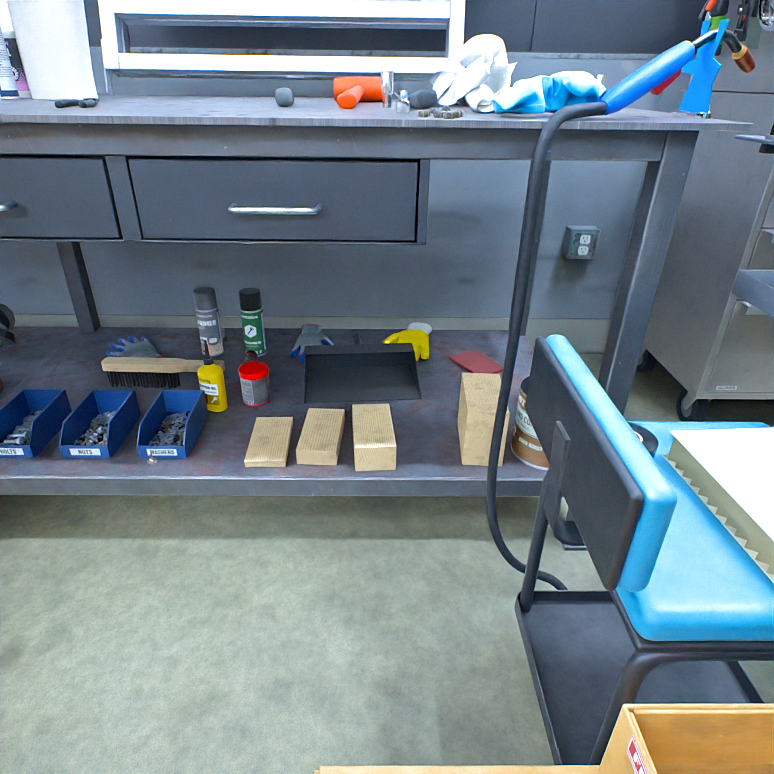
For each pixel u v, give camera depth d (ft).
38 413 4.513
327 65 4.813
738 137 3.321
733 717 1.510
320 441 4.109
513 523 4.498
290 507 4.633
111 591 3.862
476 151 2.895
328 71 4.827
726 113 4.838
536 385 2.502
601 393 2.038
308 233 3.090
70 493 3.992
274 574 4.010
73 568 4.037
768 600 1.819
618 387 3.597
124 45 4.890
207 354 4.489
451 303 6.924
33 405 4.558
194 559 4.125
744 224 4.593
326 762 2.918
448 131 2.848
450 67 3.840
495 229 6.480
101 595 3.832
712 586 1.867
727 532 2.091
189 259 6.626
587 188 6.263
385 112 3.157
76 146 2.869
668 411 6.044
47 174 2.928
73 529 4.381
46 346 5.763
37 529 4.376
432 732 3.057
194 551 4.194
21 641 3.516
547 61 5.653
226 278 6.744
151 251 6.575
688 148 2.896
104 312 6.946
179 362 4.939
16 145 2.864
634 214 6.418
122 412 4.283
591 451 1.863
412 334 5.847
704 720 1.516
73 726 3.063
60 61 3.868
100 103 3.680
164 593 3.853
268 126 2.817
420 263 6.671
